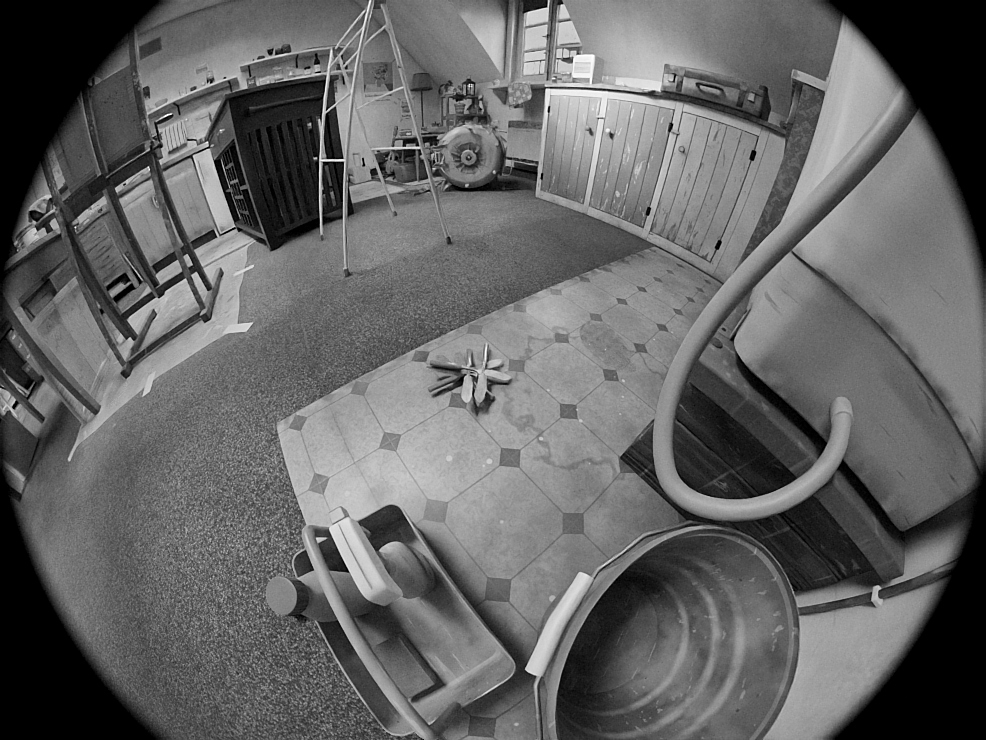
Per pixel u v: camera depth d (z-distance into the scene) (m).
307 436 0.494
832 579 0.149
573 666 0.253
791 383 0.189
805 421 0.203
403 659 0.236
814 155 0.151
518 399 0.583
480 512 0.425
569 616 0.156
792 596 0.119
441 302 0.814
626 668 0.240
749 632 0.142
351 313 0.774
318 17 0.967
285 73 1.269
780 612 0.121
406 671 0.225
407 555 0.289
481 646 0.278
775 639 0.107
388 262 0.999
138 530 0.251
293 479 0.429
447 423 0.538
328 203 1.326
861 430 0.123
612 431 0.535
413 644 0.272
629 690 0.202
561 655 0.129
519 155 2.141
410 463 0.477
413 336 0.709
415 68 2.005
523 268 0.980
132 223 0.878
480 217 1.385
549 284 0.910
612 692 0.211
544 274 0.957
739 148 0.689
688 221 1.095
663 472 0.223
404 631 0.285
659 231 1.255
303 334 0.708
